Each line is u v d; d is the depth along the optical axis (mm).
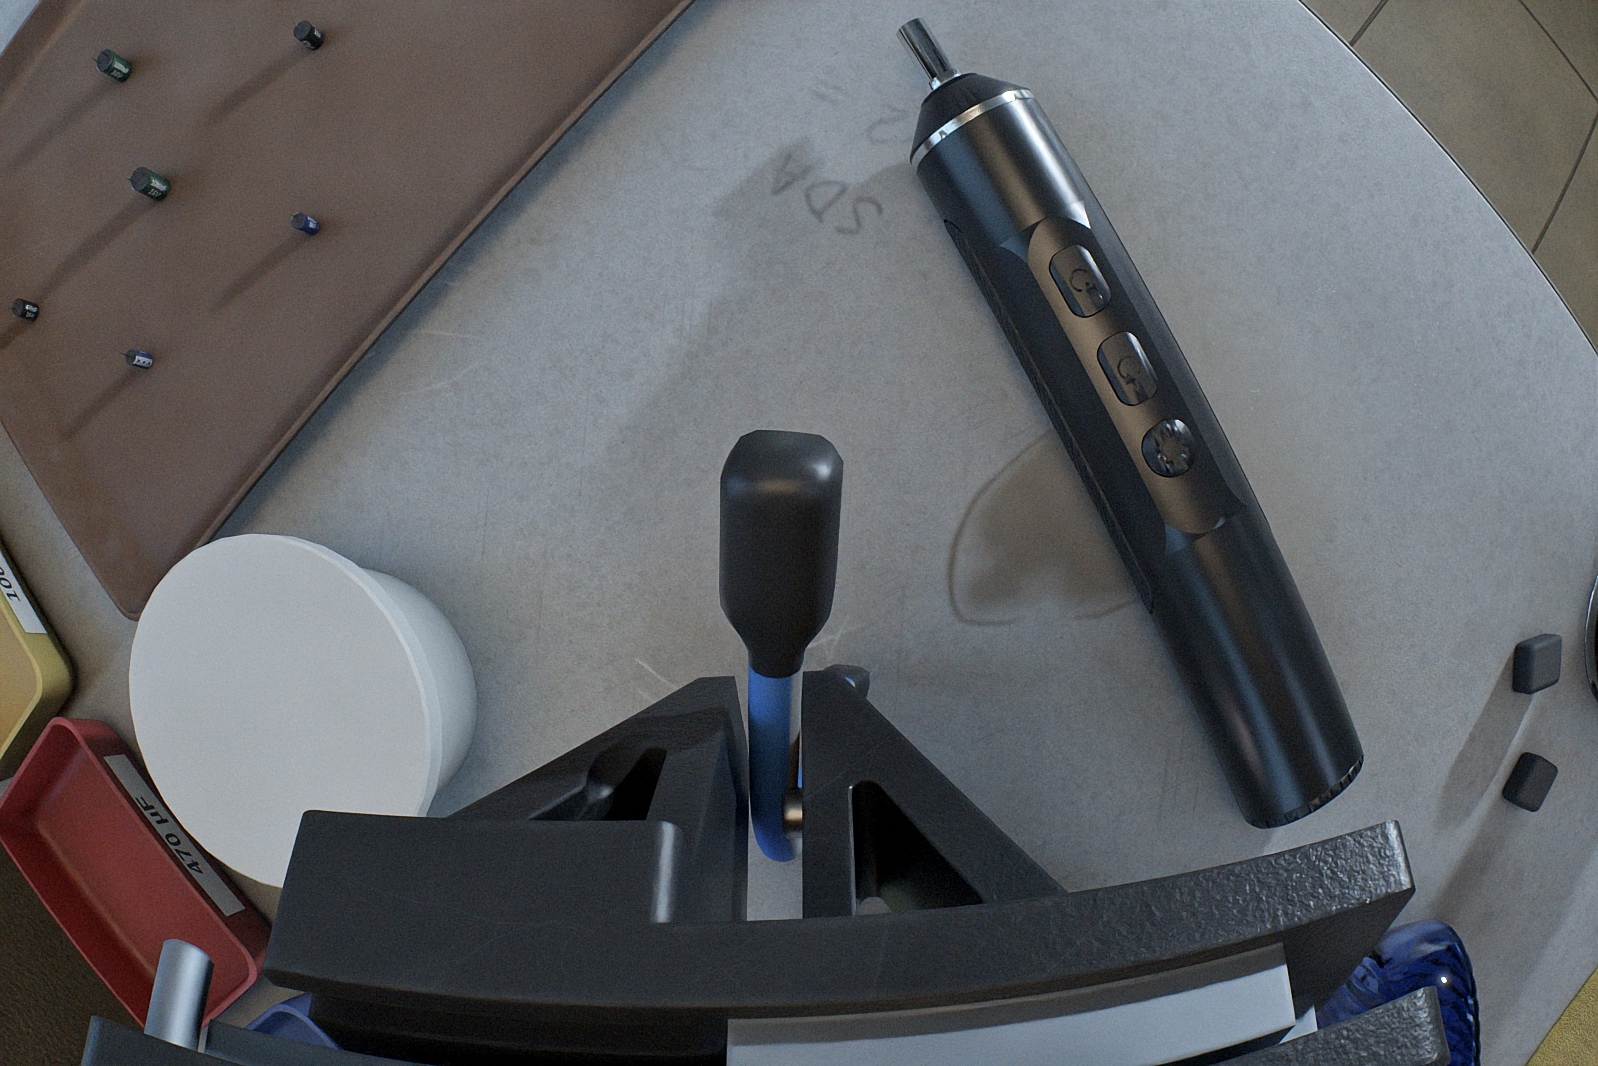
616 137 407
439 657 352
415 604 366
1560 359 347
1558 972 300
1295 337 365
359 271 408
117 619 406
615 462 389
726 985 69
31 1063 401
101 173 433
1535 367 349
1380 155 369
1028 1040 64
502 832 81
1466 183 363
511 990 69
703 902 88
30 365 424
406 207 409
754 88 403
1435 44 1112
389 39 421
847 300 387
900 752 114
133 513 407
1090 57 389
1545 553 337
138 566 401
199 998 73
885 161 393
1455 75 1104
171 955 75
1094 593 361
